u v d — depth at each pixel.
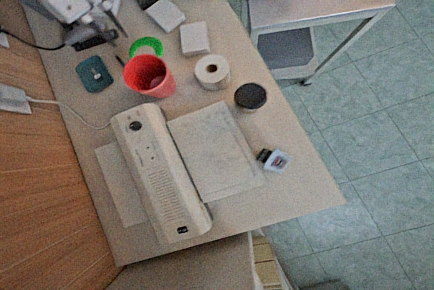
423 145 1.007
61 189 0.429
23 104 0.431
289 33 0.866
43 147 0.438
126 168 0.440
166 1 0.476
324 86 1.120
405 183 1.004
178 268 0.389
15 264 0.303
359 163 1.050
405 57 1.061
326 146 1.088
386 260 0.987
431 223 0.969
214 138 0.411
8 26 0.511
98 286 0.402
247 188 0.389
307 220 1.068
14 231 0.320
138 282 0.387
